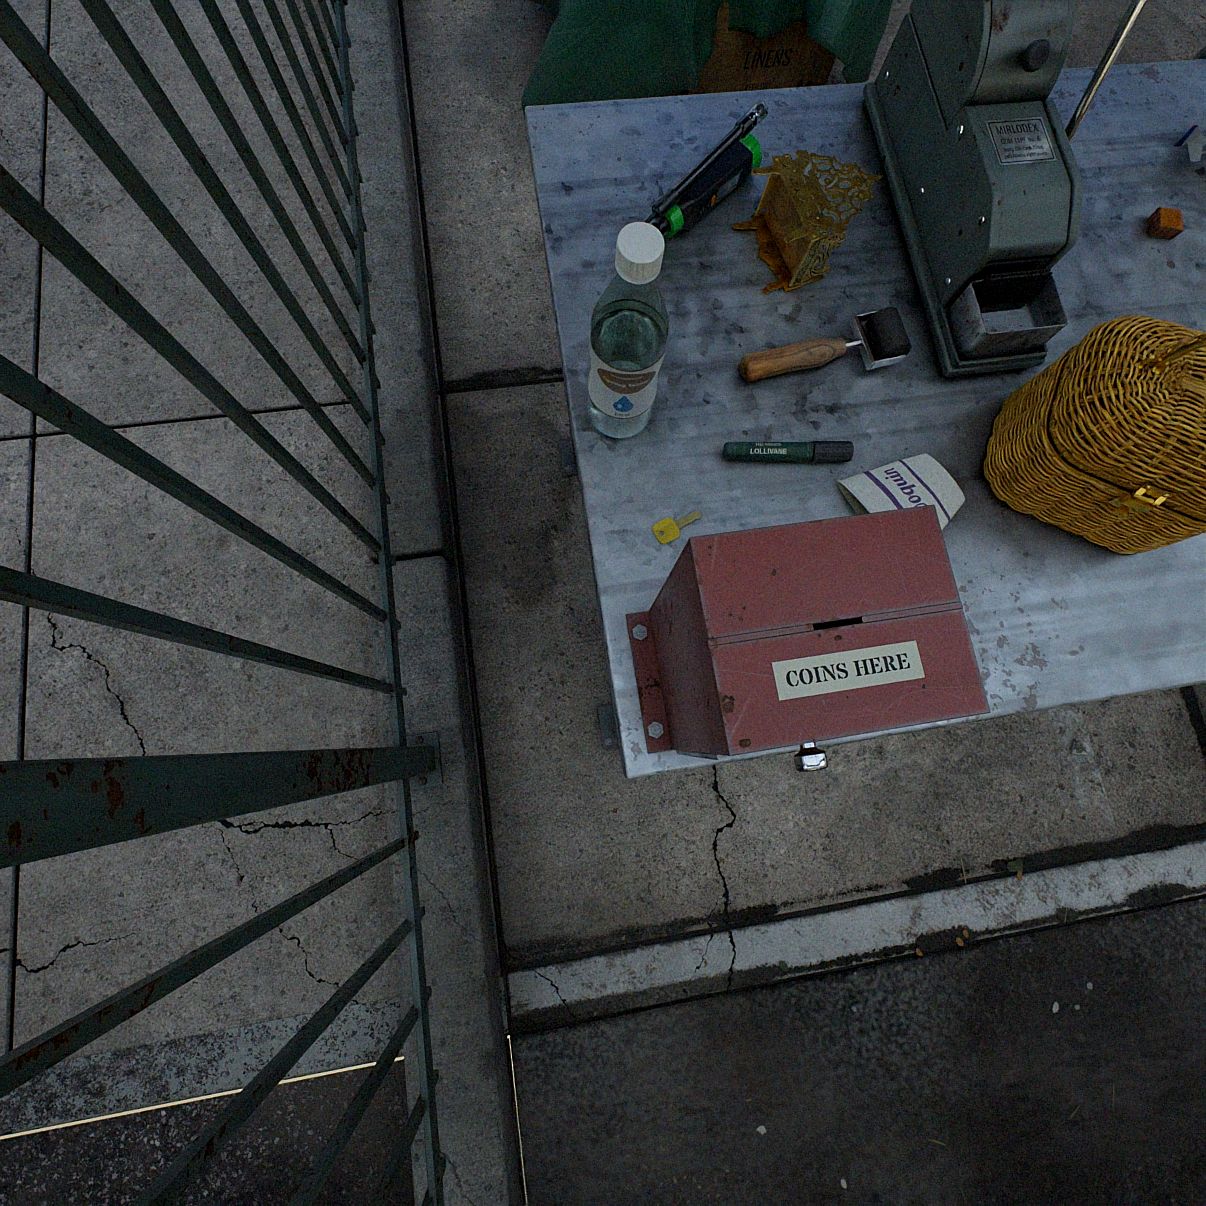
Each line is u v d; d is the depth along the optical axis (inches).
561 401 58.28
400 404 51.74
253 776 20.19
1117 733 54.51
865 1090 47.46
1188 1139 47.98
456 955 43.26
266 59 34.26
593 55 55.90
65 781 12.84
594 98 59.27
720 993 48.55
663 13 53.59
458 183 62.70
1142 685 23.37
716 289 25.99
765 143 27.72
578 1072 46.65
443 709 46.73
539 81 57.11
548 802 50.66
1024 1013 49.24
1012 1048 48.65
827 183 24.07
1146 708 55.14
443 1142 40.87
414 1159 40.67
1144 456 19.54
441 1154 40.72
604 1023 47.45
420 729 46.33
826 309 26.08
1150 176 28.54
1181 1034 49.55
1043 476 22.24
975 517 24.45
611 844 50.25
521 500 56.00
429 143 63.52
